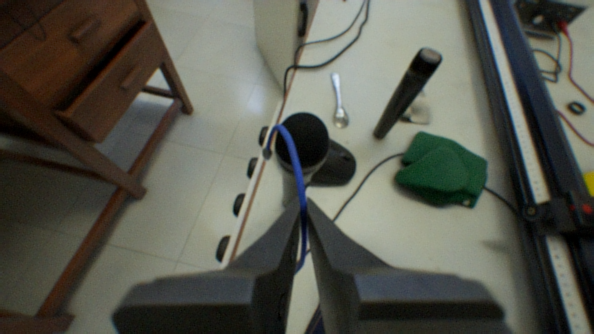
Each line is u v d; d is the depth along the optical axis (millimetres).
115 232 1122
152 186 1242
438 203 348
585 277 258
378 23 568
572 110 478
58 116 720
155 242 1117
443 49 543
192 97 1542
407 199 358
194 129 1429
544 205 282
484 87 493
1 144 1278
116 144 1338
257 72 1701
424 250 324
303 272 298
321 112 423
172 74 1208
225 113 1505
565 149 314
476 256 327
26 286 994
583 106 480
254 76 1679
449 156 350
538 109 360
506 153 370
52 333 876
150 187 1239
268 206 334
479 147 417
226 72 1674
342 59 496
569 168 303
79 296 994
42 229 1101
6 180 1191
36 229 1099
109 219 1035
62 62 700
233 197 1252
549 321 261
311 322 270
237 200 394
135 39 885
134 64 899
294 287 290
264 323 59
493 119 452
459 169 353
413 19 590
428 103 429
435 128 429
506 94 408
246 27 1930
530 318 296
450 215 352
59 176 1224
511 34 452
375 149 396
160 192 1231
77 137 796
